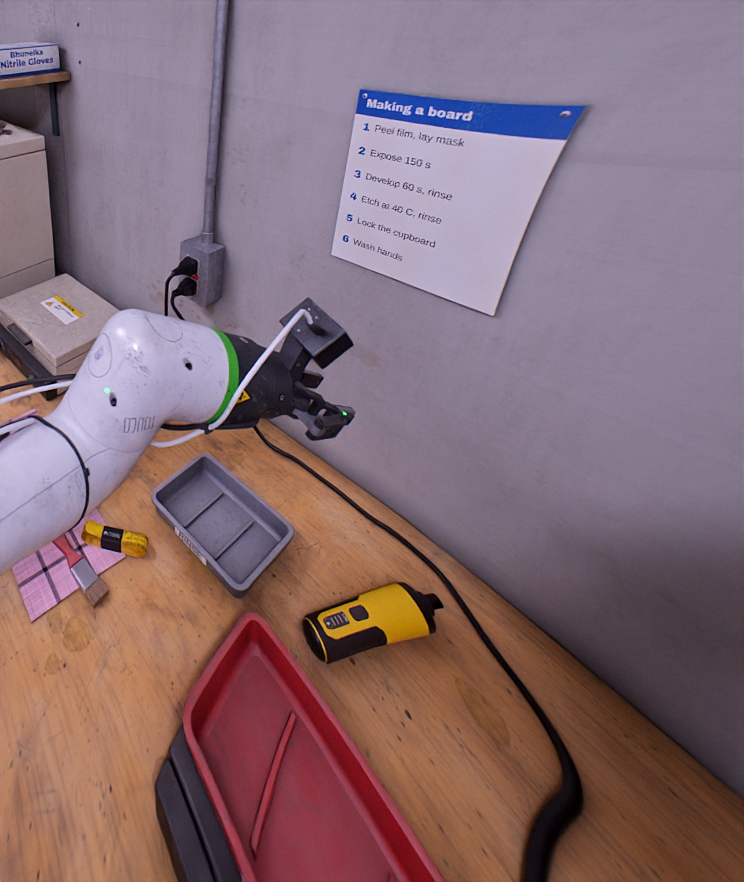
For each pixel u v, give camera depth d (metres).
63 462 0.478
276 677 0.601
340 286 0.763
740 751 0.647
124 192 1.129
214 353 0.523
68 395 0.542
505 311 0.604
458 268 0.622
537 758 0.633
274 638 0.600
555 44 0.519
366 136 0.667
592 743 0.653
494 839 0.593
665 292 0.525
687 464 0.565
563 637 0.700
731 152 0.486
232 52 0.803
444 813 0.593
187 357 0.501
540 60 0.527
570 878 0.594
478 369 0.644
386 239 0.683
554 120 0.526
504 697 0.656
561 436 0.611
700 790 0.656
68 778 0.579
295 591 0.698
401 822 0.533
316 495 0.819
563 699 0.669
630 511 0.604
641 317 0.538
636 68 0.497
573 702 0.670
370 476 0.814
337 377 0.812
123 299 1.253
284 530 0.746
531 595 0.702
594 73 0.509
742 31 0.473
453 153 0.593
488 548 0.714
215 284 0.945
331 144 0.713
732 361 0.524
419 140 0.618
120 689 0.618
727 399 0.534
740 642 0.606
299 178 0.768
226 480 0.824
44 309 1.137
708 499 0.569
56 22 1.161
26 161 1.194
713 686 0.634
